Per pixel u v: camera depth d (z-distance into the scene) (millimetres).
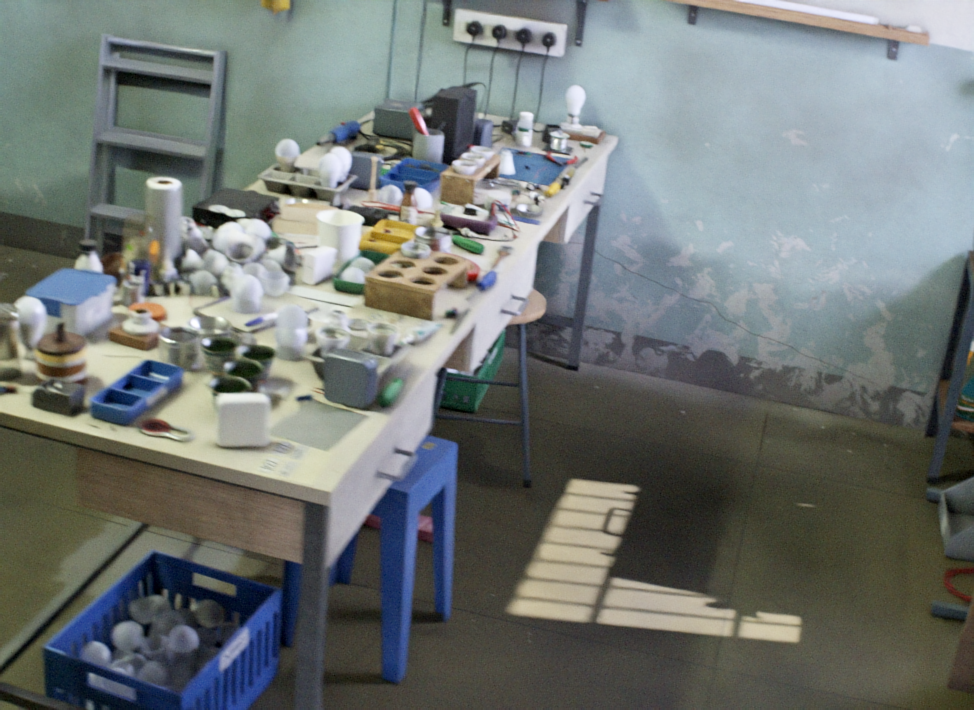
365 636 3019
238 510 2171
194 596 2834
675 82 4150
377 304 2727
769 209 4214
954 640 3237
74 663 2468
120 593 2722
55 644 2512
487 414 4111
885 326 4250
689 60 4116
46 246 4906
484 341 2989
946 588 3458
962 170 4024
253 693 2731
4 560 3107
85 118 4686
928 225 4107
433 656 2980
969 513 3818
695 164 4223
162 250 2736
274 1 4278
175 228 2737
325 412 2292
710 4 3924
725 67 4096
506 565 3354
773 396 4423
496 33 4158
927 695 3019
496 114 4324
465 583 3261
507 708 2840
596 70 4197
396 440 2431
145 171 4699
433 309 2704
